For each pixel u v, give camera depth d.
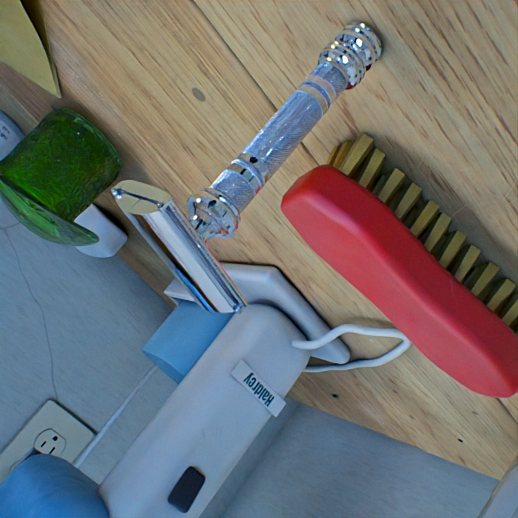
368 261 0.249
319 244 0.265
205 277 0.181
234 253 0.470
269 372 0.434
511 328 0.284
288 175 0.326
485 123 0.214
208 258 0.178
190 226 0.169
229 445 0.419
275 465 0.827
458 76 0.206
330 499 0.727
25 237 0.683
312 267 0.399
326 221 0.245
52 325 0.701
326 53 0.209
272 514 0.768
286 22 0.237
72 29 0.351
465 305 0.252
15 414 0.684
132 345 0.752
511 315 0.273
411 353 0.407
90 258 0.721
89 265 0.721
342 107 0.255
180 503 0.393
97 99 0.406
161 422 0.419
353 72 0.208
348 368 0.493
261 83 0.278
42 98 0.469
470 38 0.191
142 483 0.393
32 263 0.687
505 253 0.263
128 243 0.643
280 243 0.401
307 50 0.242
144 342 0.760
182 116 0.349
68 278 0.709
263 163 0.192
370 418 0.587
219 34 0.273
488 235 0.261
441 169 0.247
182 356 0.788
